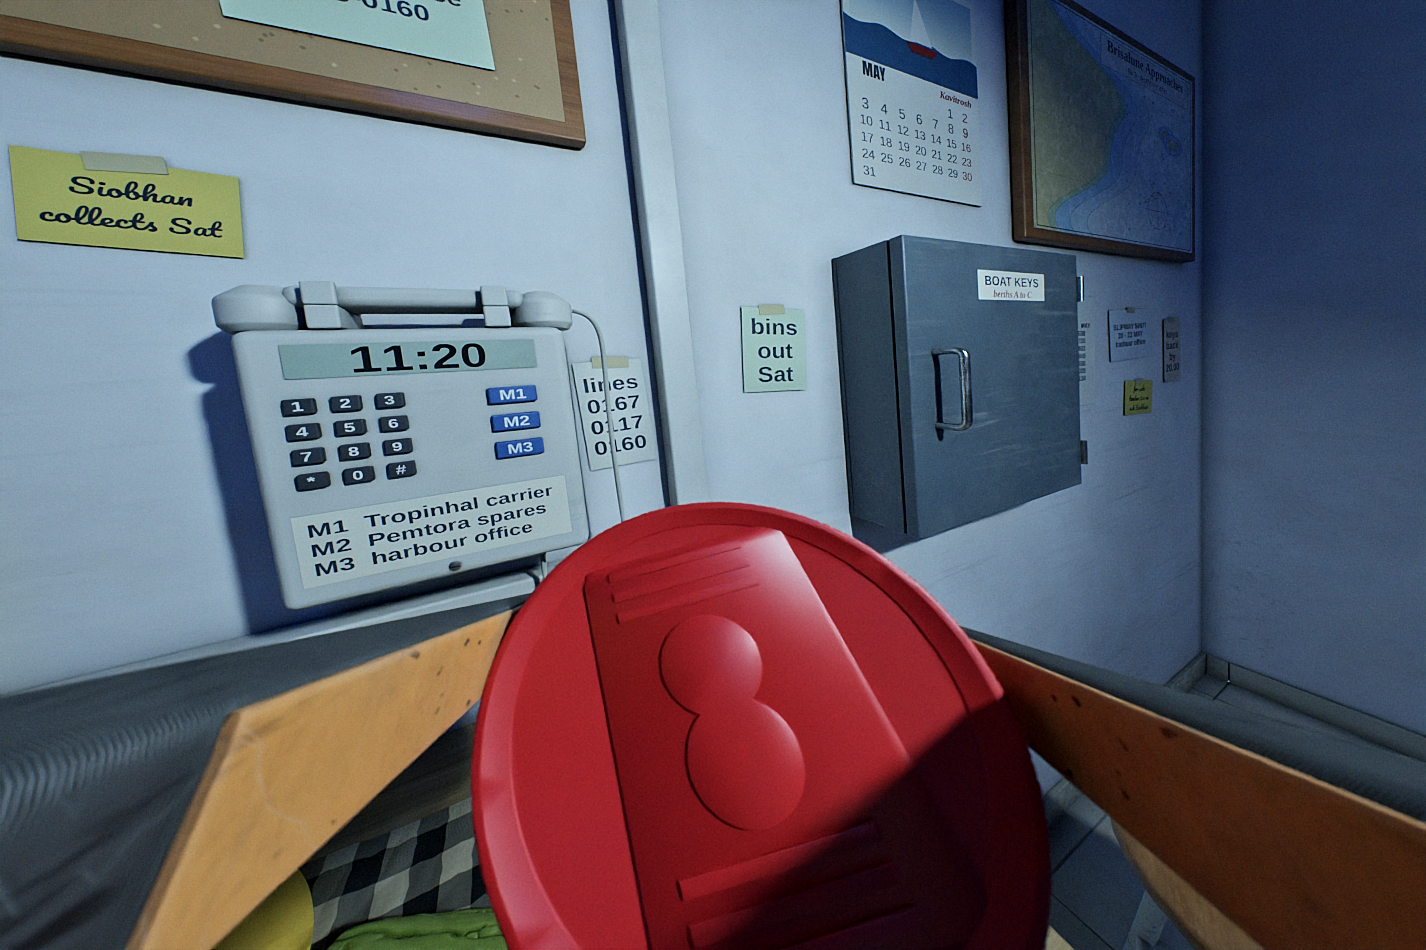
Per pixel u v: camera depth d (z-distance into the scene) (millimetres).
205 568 306
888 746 51
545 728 58
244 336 242
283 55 303
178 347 296
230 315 245
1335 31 901
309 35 309
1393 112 857
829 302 555
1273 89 978
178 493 299
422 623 55
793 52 516
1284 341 1010
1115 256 896
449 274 366
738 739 53
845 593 64
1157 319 997
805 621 61
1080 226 784
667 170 423
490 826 51
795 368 531
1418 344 865
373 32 323
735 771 51
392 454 274
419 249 356
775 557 68
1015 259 552
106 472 284
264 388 246
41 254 269
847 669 57
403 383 275
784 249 521
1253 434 1069
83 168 273
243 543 315
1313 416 987
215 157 301
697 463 448
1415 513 892
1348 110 900
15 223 264
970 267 511
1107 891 733
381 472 272
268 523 251
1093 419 878
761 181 503
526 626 66
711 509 74
